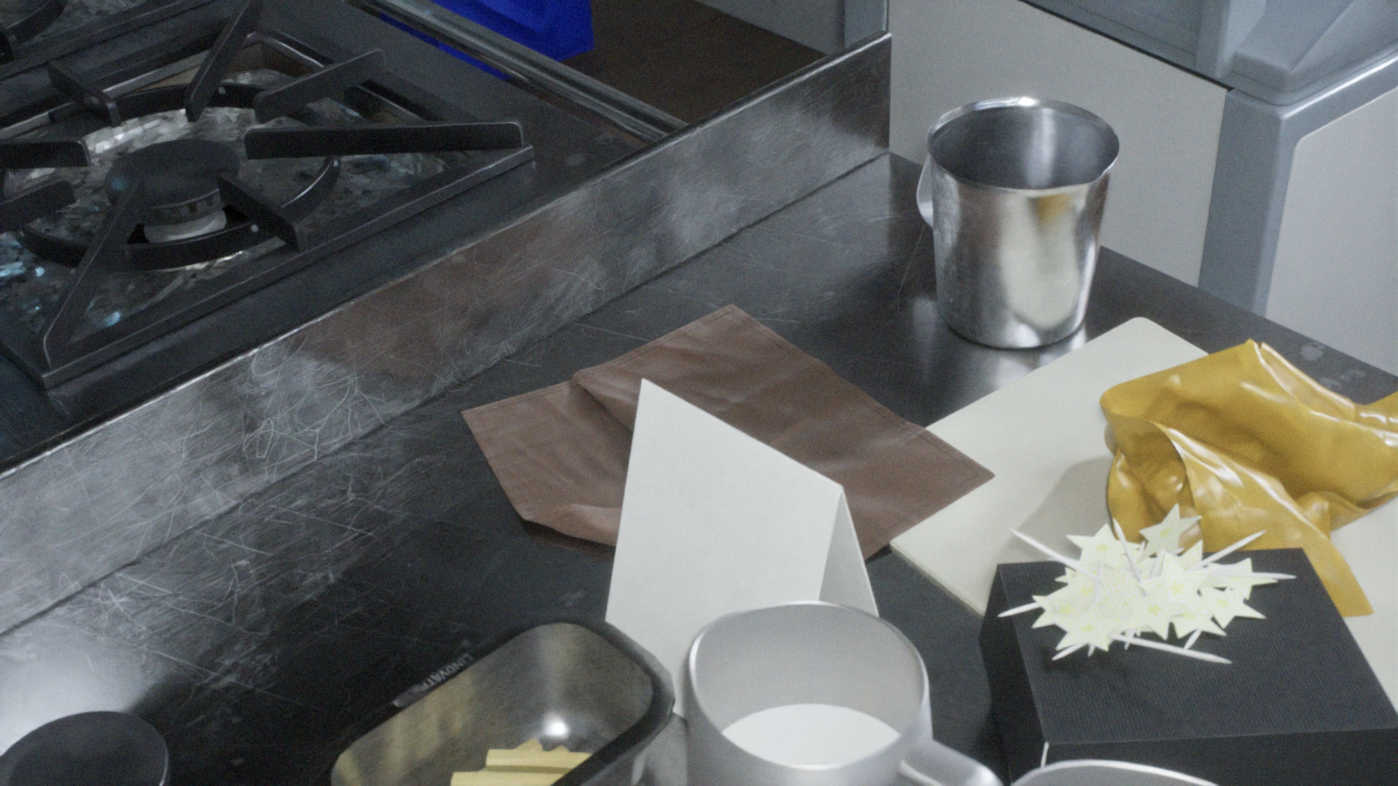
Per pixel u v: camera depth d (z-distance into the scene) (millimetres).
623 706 922
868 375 1190
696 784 782
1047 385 1166
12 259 1439
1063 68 1729
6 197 1353
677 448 913
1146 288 1257
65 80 1518
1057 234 1143
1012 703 852
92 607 1043
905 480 1095
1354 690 800
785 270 1294
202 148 1462
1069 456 1108
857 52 1345
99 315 1370
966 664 978
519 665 925
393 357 1148
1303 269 1681
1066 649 832
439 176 1397
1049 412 1144
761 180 1329
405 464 1136
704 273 1295
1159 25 1609
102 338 1240
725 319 1246
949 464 1105
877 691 830
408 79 1556
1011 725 849
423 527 1087
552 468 1125
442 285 1151
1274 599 870
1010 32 1767
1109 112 1704
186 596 1047
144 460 1046
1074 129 1207
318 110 1490
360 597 1041
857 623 807
